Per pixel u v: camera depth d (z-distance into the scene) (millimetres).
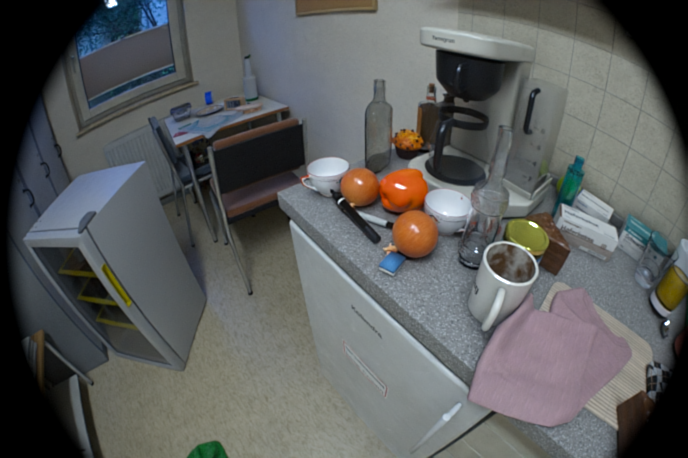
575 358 311
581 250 500
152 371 1186
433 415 501
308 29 1228
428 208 506
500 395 309
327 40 1169
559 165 654
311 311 852
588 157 571
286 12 1289
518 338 364
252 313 1486
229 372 1232
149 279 1018
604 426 244
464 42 398
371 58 1031
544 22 482
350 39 1060
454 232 541
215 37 1778
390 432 804
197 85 1926
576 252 497
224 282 1640
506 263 404
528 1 478
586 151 569
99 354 1123
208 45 1785
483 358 341
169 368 1192
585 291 409
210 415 1063
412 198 534
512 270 402
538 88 430
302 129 1248
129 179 881
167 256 1162
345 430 1051
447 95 758
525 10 501
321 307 752
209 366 1246
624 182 506
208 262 1759
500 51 399
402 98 1017
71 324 948
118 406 1003
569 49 472
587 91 492
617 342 329
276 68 1646
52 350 817
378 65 1023
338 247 522
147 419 991
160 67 1718
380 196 635
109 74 1460
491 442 444
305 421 1078
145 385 1122
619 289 416
